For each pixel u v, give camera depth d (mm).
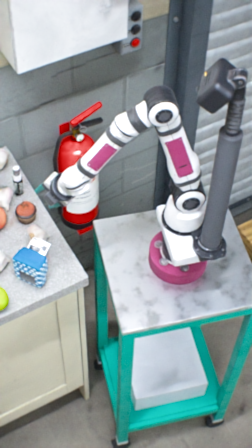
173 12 2113
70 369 2280
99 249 1908
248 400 2561
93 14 1762
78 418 2503
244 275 1819
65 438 2449
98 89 2200
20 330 1933
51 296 1798
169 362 2314
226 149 1354
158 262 1786
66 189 1525
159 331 1746
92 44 1839
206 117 2531
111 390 2362
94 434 2463
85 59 2071
